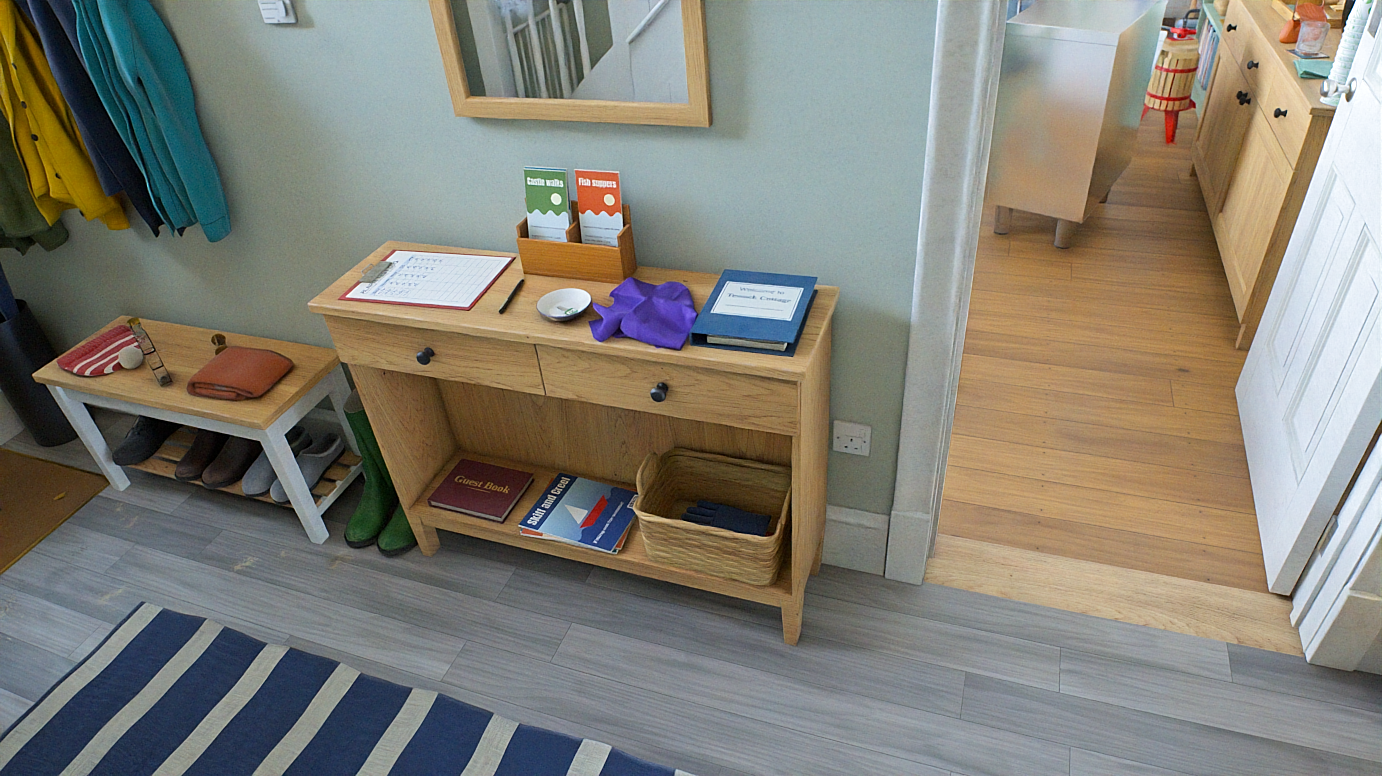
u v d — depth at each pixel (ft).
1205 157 11.575
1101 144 10.157
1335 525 5.883
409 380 7.034
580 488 7.225
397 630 6.971
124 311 8.692
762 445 6.527
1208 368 8.854
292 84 6.195
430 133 6.034
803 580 6.215
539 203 5.814
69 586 7.648
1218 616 6.389
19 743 6.322
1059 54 9.753
